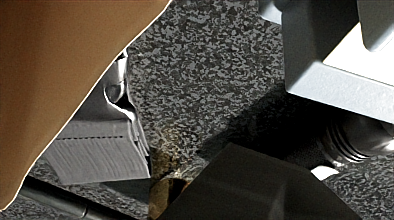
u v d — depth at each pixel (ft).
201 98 1.309
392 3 0.749
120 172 1.377
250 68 1.242
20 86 0.577
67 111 0.436
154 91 1.297
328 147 1.268
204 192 0.222
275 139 1.401
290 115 1.342
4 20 0.618
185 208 0.203
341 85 0.967
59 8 0.539
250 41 1.191
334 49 0.914
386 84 0.965
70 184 1.424
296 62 0.970
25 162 0.490
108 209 1.623
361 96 0.984
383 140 1.192
